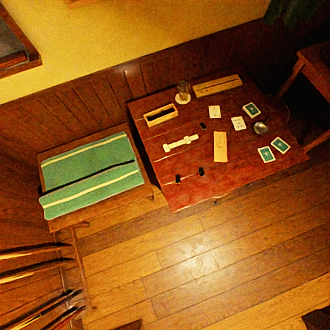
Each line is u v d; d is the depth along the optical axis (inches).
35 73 36.04
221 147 40.26
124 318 55.41
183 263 59.44
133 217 65.23
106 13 31.40
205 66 50.54
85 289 54.79
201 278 57.71
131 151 53.52
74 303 53.93
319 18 49.18
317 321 47.84
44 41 31.79
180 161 40.24
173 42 40.70
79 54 35.85
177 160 40.36
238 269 57.89
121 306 56.49
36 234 52.88
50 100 42.70
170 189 38.36
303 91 78.10
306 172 66.65
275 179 66.53
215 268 58.39
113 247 62.33
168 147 41.50
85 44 34.62
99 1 29.57
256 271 57.38
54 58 34.85
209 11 37.33
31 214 54.00
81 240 63.68
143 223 64.35
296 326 52.12
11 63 30.25
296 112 74.98
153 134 42.80
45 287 48.29
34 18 28.49
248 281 56.63
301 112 74.84
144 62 42.21
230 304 54.95
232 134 41.61
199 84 45.75
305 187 64.92
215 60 50.01
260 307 54.22
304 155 38.97
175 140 41.96
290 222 61.46
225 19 40.12
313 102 76.04
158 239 62.33
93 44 35.13
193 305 55.45
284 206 63.27
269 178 66.79
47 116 46.50
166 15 35.13
